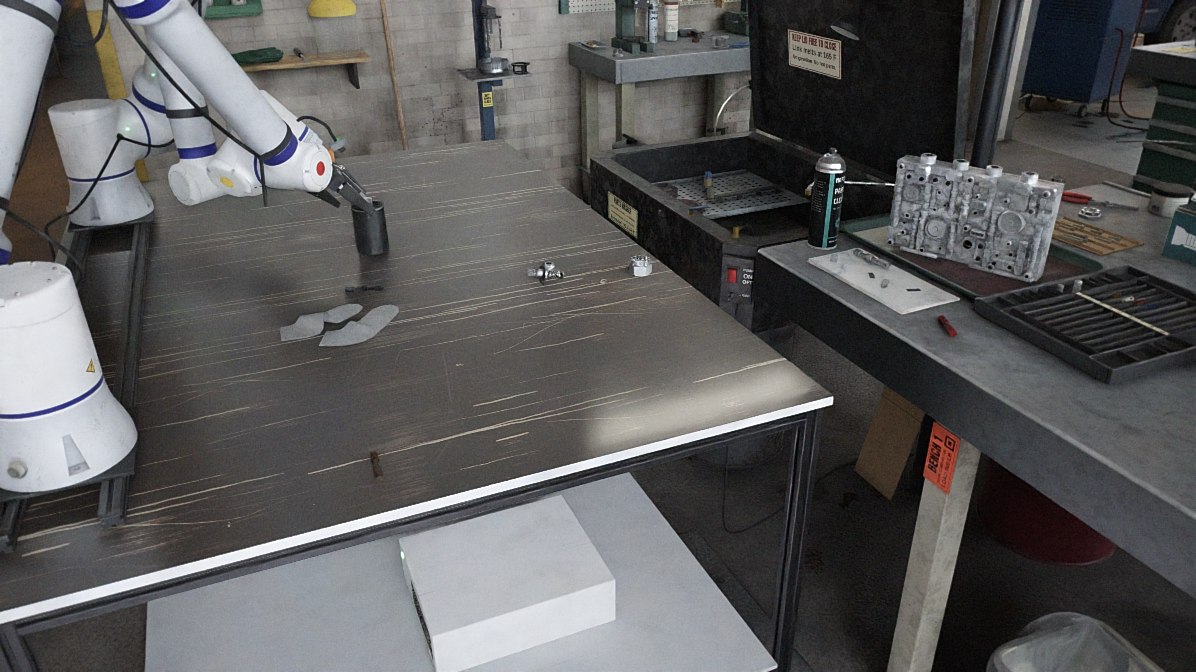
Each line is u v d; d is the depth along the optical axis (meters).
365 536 1.272
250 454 1.388
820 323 1.848
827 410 3.091
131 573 1.150
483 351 1.683
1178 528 1.187
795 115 2.830
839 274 1.861
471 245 2.176
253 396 1.546
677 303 1.862
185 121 2.007
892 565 2.390
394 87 4.329
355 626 1.915
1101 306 1.664
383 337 1.740
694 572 2.050
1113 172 5.509
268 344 1.721
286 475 1.337
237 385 1.581
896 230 1.985
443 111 4.622
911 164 1.901
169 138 2.324
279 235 2.257
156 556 1.179
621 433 1.426
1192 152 4.137
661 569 2.060
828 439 2.931
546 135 4.913
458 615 1.782
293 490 1.304
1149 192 4.368
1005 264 1.837
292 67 4.014
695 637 1.874
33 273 1.232
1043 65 6.780
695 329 1.753
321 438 1.425
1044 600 2.267
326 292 1.937
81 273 1.447
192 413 1.498
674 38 4.713
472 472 1.338
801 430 1.554
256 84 4.204
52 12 1.366
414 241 2.206
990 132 2.182
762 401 1.508
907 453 2.580
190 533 1.220
